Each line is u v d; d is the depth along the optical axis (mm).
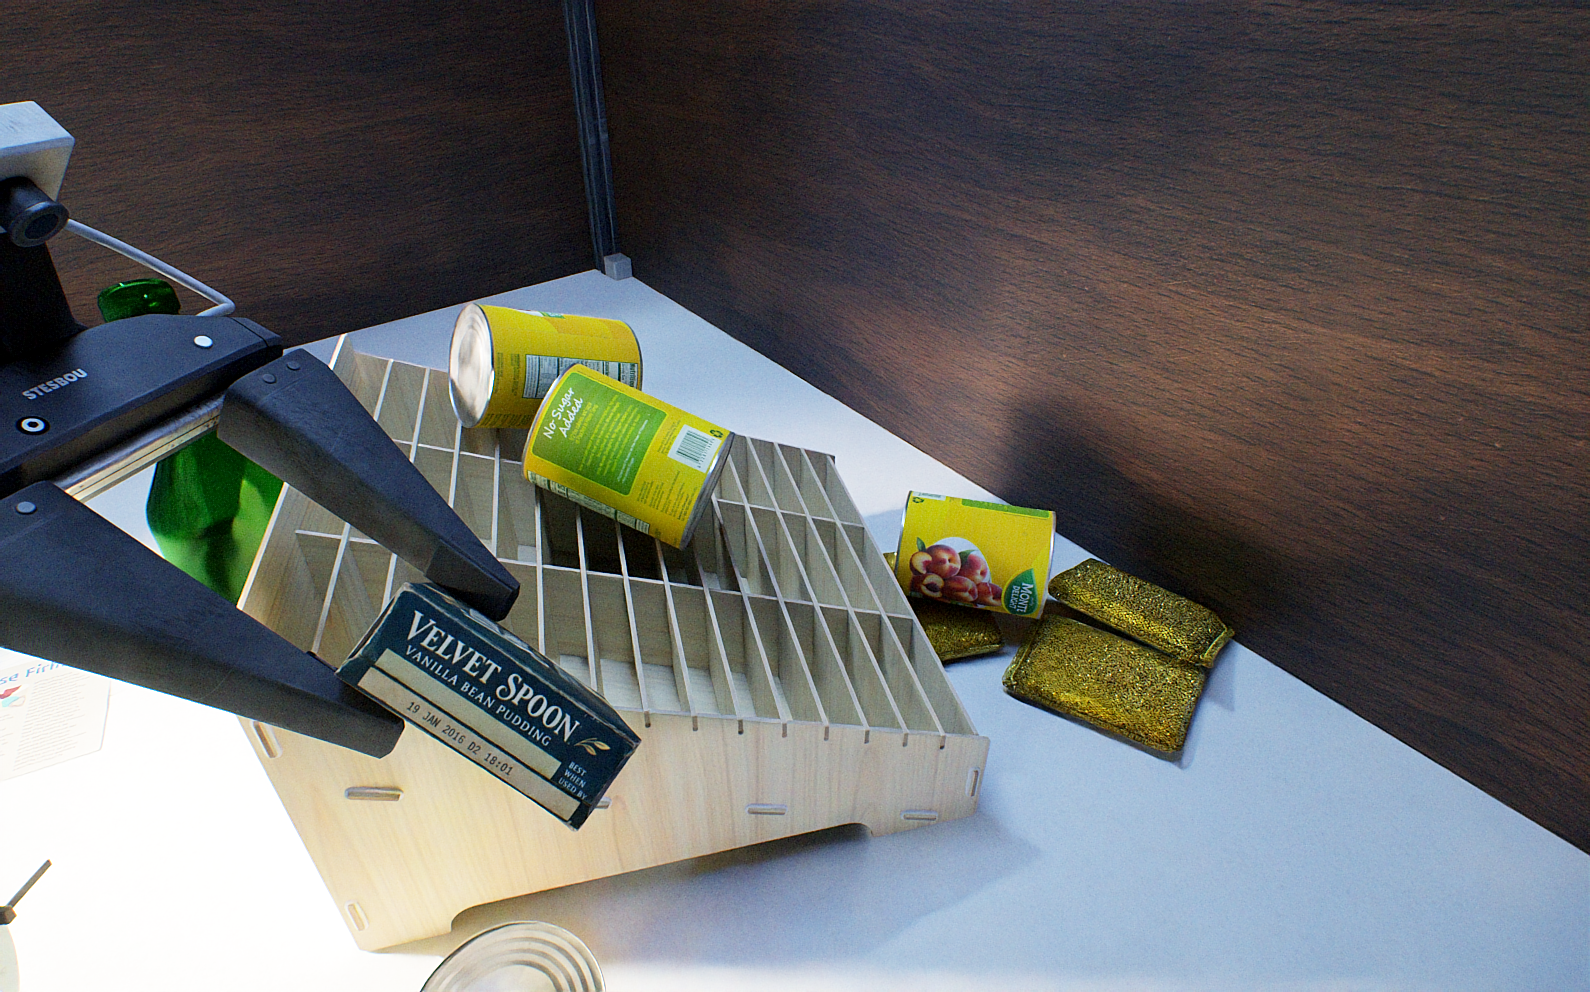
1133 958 448
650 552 601
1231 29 495
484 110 1053
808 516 614
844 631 547
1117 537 686
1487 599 490
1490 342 448
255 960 452
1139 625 596
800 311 924
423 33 977
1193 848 498
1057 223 631
